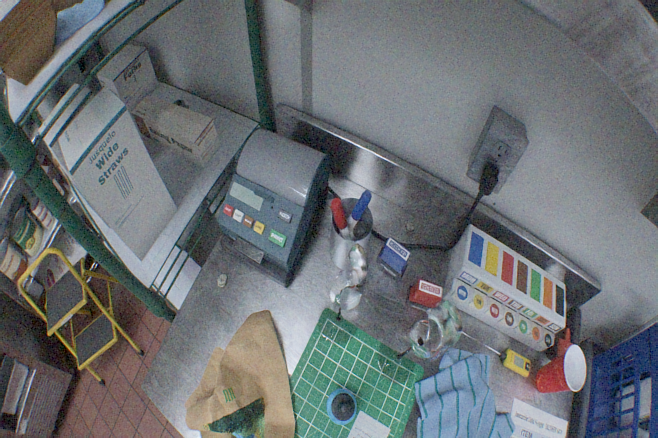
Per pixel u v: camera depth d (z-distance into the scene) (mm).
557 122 319
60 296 755
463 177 497
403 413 397
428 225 586
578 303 477
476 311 468
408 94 445
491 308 443
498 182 413
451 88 396
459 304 482
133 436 900
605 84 229
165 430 966
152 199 432
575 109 286
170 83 773
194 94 703
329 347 448
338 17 407
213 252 517
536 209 441
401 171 533
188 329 437
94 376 987
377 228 573
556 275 472
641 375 360
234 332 447
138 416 962
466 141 444
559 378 340
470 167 428
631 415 304
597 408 400
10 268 557
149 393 364
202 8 503
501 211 496
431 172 532
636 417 223
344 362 437
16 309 625
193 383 392
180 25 568
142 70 638
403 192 569
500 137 360
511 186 446
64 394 781
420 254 550
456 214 530
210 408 321
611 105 238
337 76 491
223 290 482
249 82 608
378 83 460
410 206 586
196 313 454
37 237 738
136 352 1126
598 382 437
